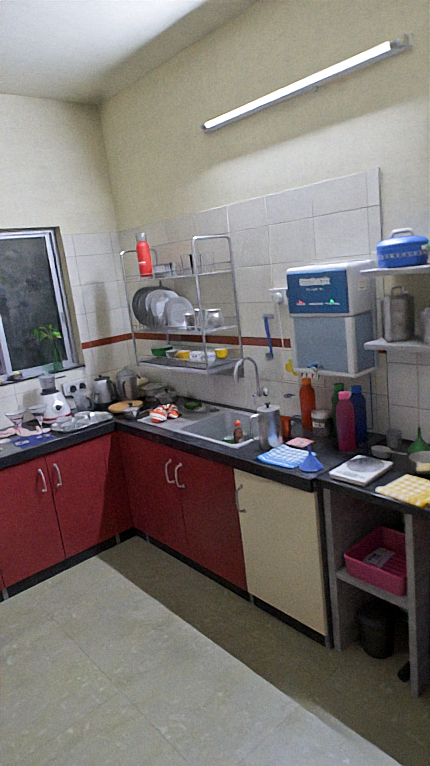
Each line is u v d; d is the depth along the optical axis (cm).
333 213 238.5
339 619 224.0
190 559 303.4
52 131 341.0
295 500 220.0
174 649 241.2
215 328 305.7
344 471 205.7
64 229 353.0
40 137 336.3
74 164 353.0
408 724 189.8
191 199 310.8
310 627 232.5
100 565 319.0
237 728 196.5
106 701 216.3
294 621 243.7
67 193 351.9
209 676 222.9
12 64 279.0
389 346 207.9
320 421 252.5
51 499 304.9
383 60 205.3
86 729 203.9
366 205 224.9
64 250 353.9
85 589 296.1
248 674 221.5
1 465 281.7
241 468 239.5
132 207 358.8
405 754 178.9
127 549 333.8
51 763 191.3
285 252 265.1
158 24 253.4
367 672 215.2
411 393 230.2
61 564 315.8
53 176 344.4
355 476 200.0
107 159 367.9
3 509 286.8
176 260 334.7
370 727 190.5
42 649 251.6
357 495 195.0
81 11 232.4
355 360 225.9
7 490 287.2
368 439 243.2
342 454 229.2
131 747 193.9
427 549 192.7
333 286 223.0
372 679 211.4
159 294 328.2
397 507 182.6
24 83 307.0
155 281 357.9
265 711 202.4
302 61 232.5
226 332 314.6
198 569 299.2
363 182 223.4
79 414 334.2
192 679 222.4
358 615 223.3
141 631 255.9
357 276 220.6
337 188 233.7
